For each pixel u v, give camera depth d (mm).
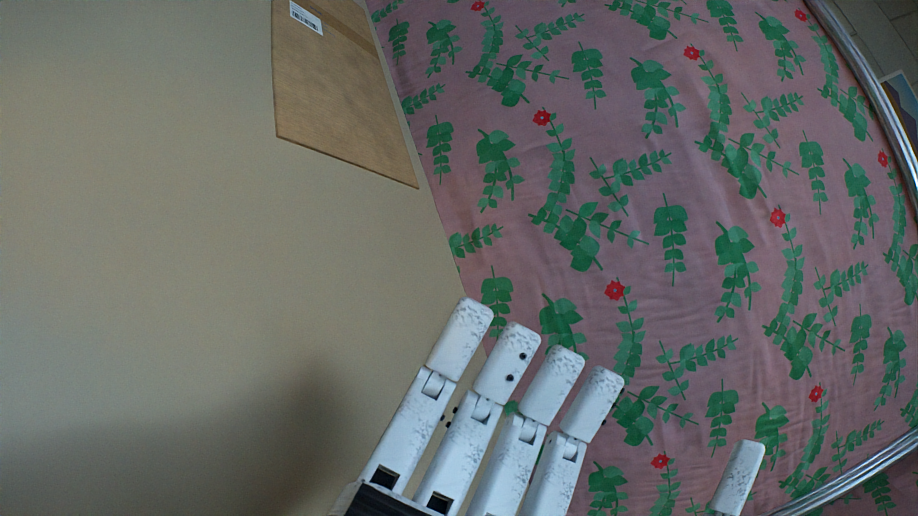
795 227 366
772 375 374
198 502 155
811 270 350
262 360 252
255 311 264
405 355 412
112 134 181
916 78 275
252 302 265
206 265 237
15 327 92
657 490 444
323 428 274
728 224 424
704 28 421
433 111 654
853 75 274
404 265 485
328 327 328
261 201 309
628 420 481
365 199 462
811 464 306
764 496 343
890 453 196
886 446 214
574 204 536
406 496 314
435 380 131
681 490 424
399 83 693
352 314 364
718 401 416
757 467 82
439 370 129
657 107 473
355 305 373
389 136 579
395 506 85
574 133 536
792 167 366
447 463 111
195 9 278
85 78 157
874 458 222
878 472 202
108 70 178
